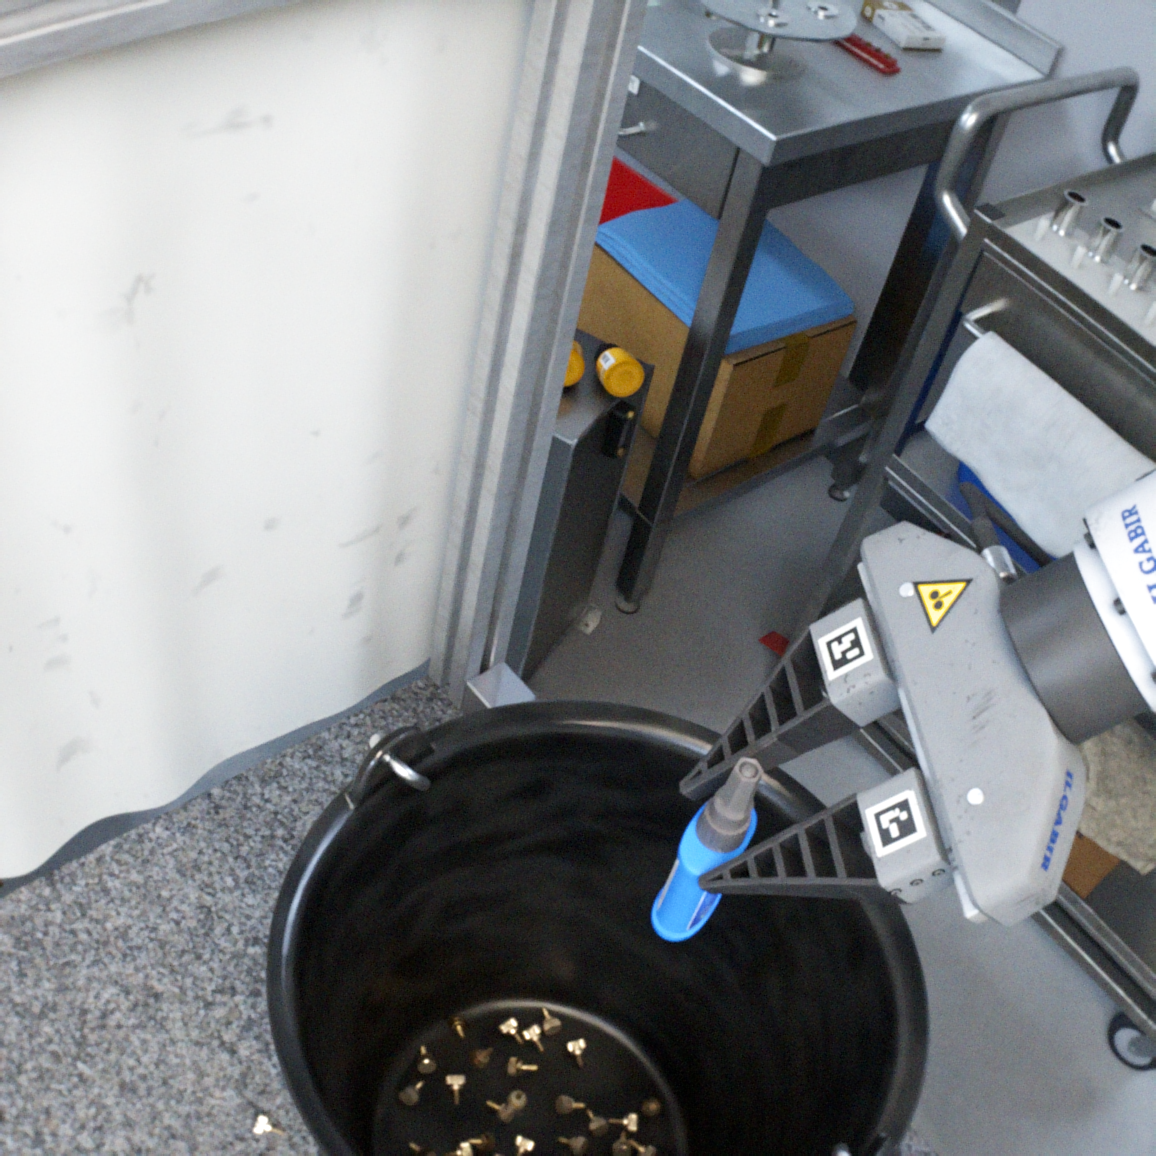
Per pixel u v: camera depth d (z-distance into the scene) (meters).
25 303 0.568
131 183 0.559
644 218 1.956
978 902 0.396
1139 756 1.676
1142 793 1.645
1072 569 0.414
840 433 2.110
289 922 0.587
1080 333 1.267
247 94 0.575
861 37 1.644
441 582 0.976
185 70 0.542
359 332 0.723
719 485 1.978
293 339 0.703
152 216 0.583
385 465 0.822
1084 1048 1.660
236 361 0.689
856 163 1.662
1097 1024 1.688
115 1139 0.739
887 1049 0.602
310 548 0.833
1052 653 0.406
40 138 0.511
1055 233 1.340
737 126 1.433
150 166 0.563
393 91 0.619
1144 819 1.633
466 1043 0.822
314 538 0.828
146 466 0.687
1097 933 1.553
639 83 1.566
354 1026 0.713
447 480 0.893
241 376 0.699
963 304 1.371
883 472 1.563
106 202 0.554
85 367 0.612
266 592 0.839
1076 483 1.252
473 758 0.680
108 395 0.633
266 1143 0.759
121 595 0.738
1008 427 1.304
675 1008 0.802
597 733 0.696
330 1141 0.522
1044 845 0.396
